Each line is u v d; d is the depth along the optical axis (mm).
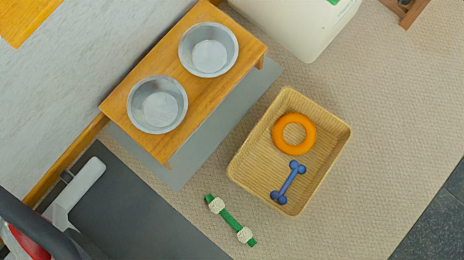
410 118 1611
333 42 1669
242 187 1468
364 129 1606
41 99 1176
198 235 1541
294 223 1548
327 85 1638
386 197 1559
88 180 1517
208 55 1513
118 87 1434
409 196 1559
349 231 1540
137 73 1441
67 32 1067
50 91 1187
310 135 1535
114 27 1236
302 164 1550
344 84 1638
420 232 1529
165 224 1549
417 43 1666
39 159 1400
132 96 1427
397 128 1605
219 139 1602
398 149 1591
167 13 1443
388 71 1646
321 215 1552
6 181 1308
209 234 1545
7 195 530
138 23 1333
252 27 1684
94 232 1546
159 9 1379
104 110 1420
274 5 1398
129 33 1331
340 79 1642
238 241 1539
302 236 1539
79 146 1558
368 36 1672
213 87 1429
